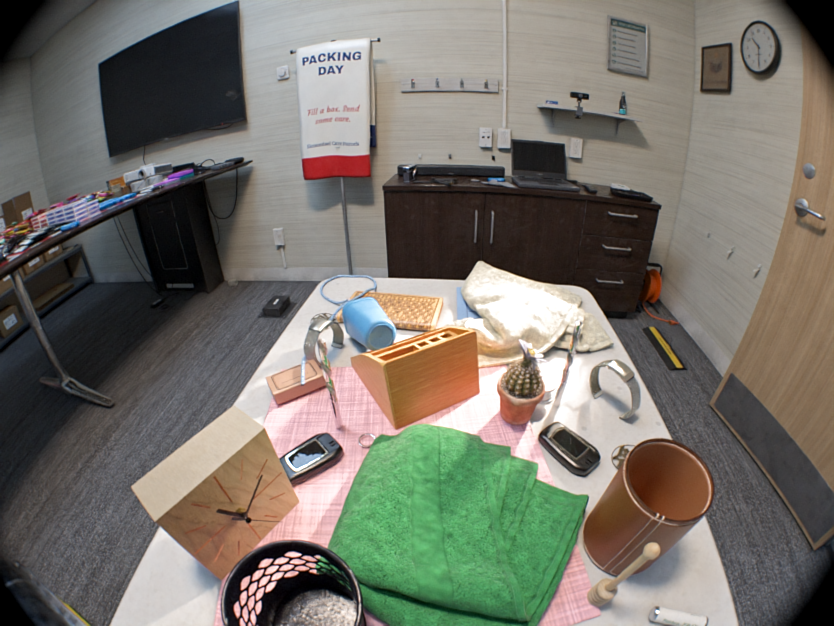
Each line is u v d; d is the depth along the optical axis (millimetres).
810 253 730
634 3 1306
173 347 1836
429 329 604
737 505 854
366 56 1583
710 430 1184
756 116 1041
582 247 1770
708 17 1119
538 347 541
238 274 2591
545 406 450
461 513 292
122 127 1927
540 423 425
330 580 241
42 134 1990
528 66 1654
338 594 246
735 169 1297
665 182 1857
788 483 776
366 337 503
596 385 460
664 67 1480
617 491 236
